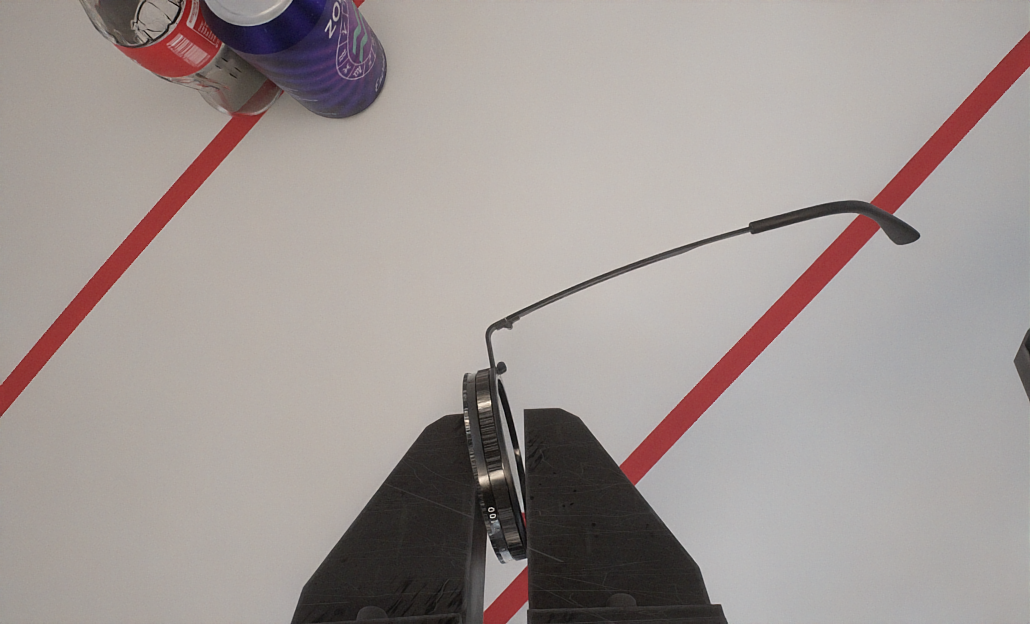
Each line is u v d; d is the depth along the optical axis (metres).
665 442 0.392
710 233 0.394
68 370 0.422
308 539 0.407
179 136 0.421
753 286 0.391
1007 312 0.380
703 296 0.393
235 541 0.411
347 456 0.407
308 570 0.407
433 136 0.409
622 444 0.394
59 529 0.420
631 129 0.399
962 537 0.378
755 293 0.391
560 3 0.405
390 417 0.406
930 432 0.381
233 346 0.414
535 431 0.181
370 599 0.137
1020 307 0.379
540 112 0.404
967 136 0.384
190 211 0.419
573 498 0.158
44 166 0.428
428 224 0.407
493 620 0.397
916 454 0.381
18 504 0.422
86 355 0.422
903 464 0.382
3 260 0.428
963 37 0.386
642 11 0.401
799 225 0.390
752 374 0.390
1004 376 0.379
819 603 0.383
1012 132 0.383
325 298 0.411
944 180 0.385
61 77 0.429
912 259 0.385
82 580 0.418
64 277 0.424
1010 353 0.379
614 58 0.402
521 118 0.405
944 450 0.380
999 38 0.385
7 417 0.425
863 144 0.389
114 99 0.425
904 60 0.388
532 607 0.132
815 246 0.389
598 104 0.401
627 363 0.395
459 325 0.404
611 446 0.395
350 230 0.411
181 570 0.413
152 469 0.416
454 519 0.154
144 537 0.415
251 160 0.417
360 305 0.409
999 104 0.384
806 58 0.393
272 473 0.410
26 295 0.426
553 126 0.403
